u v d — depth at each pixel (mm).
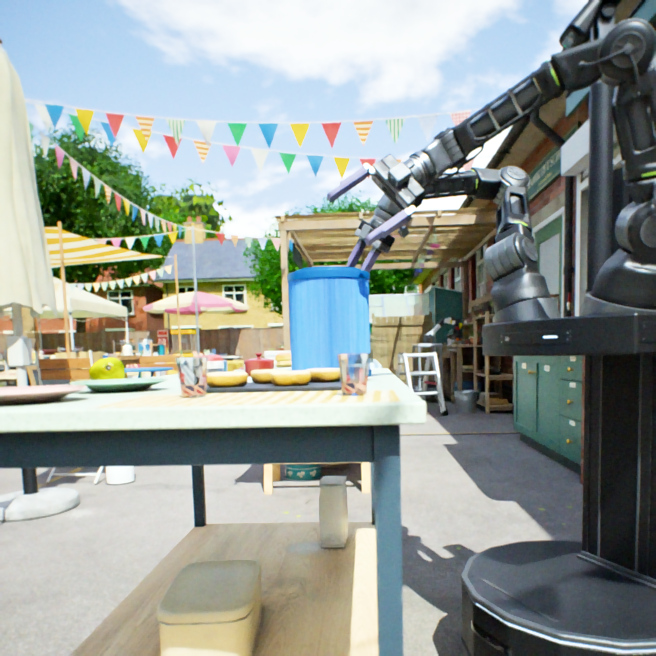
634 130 1009
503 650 1202
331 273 1108
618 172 1334
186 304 14334
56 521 2801
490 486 3287
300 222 6584
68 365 3547
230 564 1257
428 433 5382
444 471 3715
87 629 1686
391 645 744
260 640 1133
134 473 3891
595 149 1260
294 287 1148
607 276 1094
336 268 1126
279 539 1739
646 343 1056
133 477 3634
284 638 1138
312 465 3547
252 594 1095
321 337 1123
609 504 1409
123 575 2093
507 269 1402
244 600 1073
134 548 2382
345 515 1651
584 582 1343
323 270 1107
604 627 1128
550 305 1337
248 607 1055
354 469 3846
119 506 3050
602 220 1266
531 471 3652
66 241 8020
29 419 704
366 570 1478
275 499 3116
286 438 731
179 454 739
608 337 1078
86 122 5190
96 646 1125
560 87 1020
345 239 8128
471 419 6341
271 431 731
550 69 1010
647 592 1281
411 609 1763
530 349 1231
